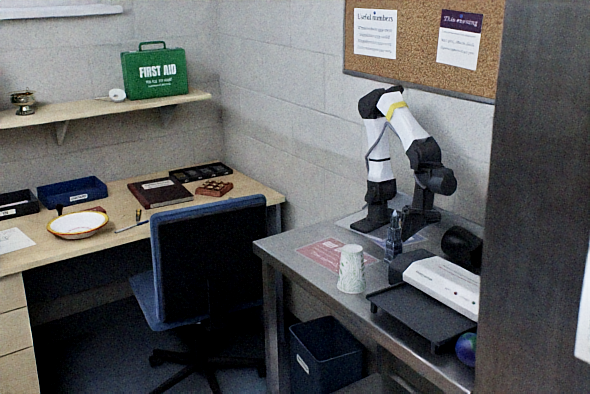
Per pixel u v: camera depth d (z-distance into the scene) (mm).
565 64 831
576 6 806
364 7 2157
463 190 1959
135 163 3070
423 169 1790
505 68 905
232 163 3264
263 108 2884
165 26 2973
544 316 937
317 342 2666
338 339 2634
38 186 2861
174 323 2394
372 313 1585
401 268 1659
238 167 3215
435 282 1577
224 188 2814
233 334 3105
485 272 1011
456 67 1872
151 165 3117
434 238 1978
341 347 2621
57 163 2877
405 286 1636
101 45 2843
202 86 3150
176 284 2280
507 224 956
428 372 1398
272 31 2692
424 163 1791
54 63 2761
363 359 2455
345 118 2383
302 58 2544
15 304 2300
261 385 2743
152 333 3140
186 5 3000
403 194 2170
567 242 879
